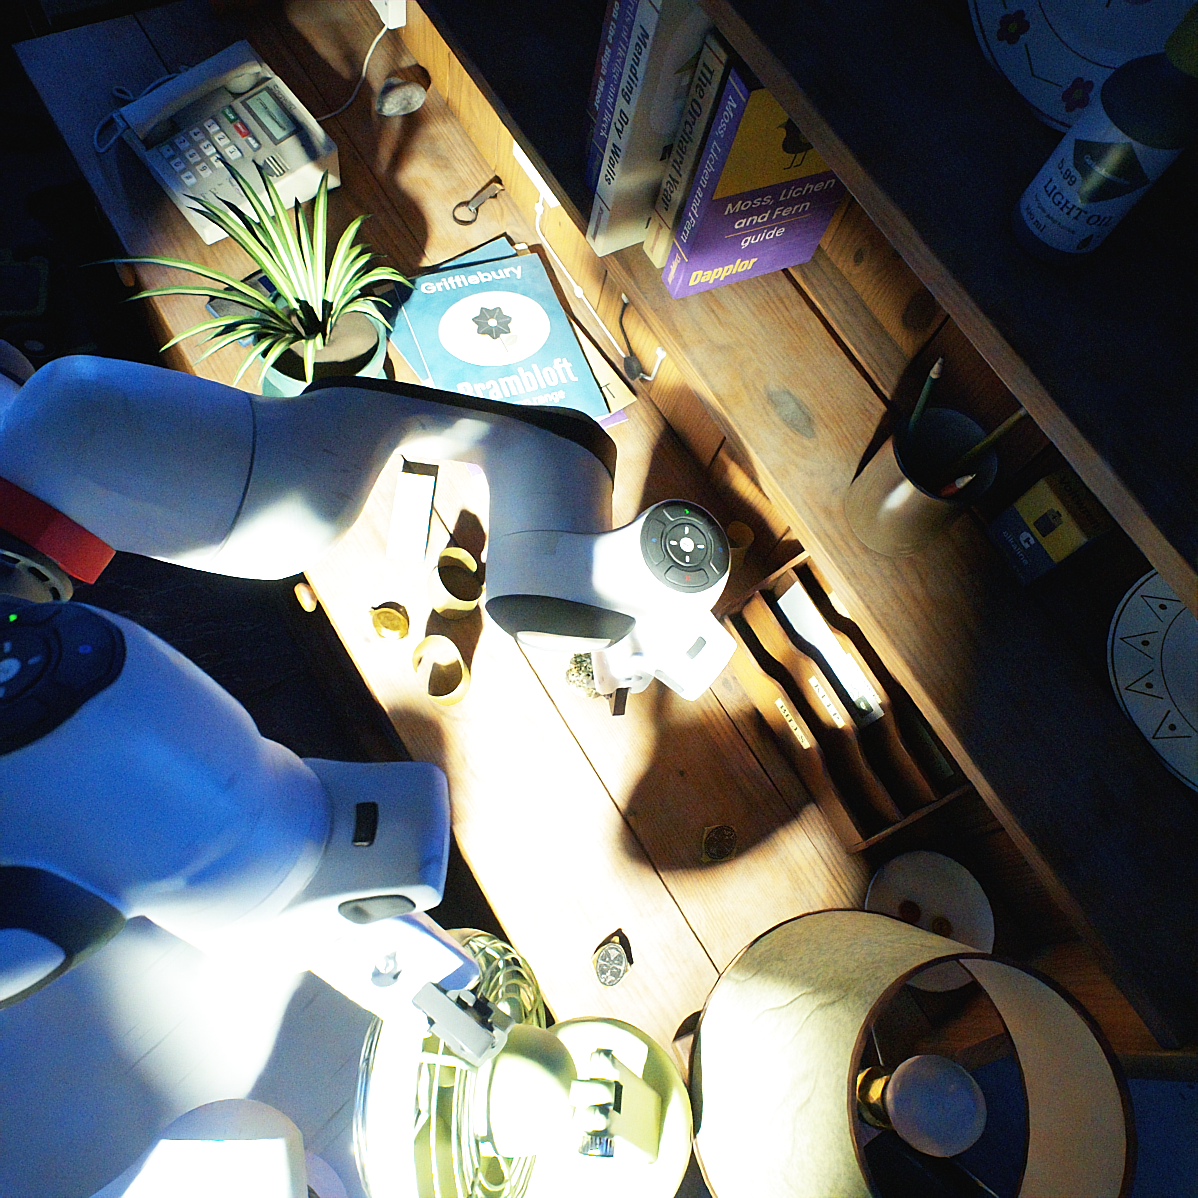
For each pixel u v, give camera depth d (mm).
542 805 1068
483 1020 532
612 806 1080
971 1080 658
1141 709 764
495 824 1052
